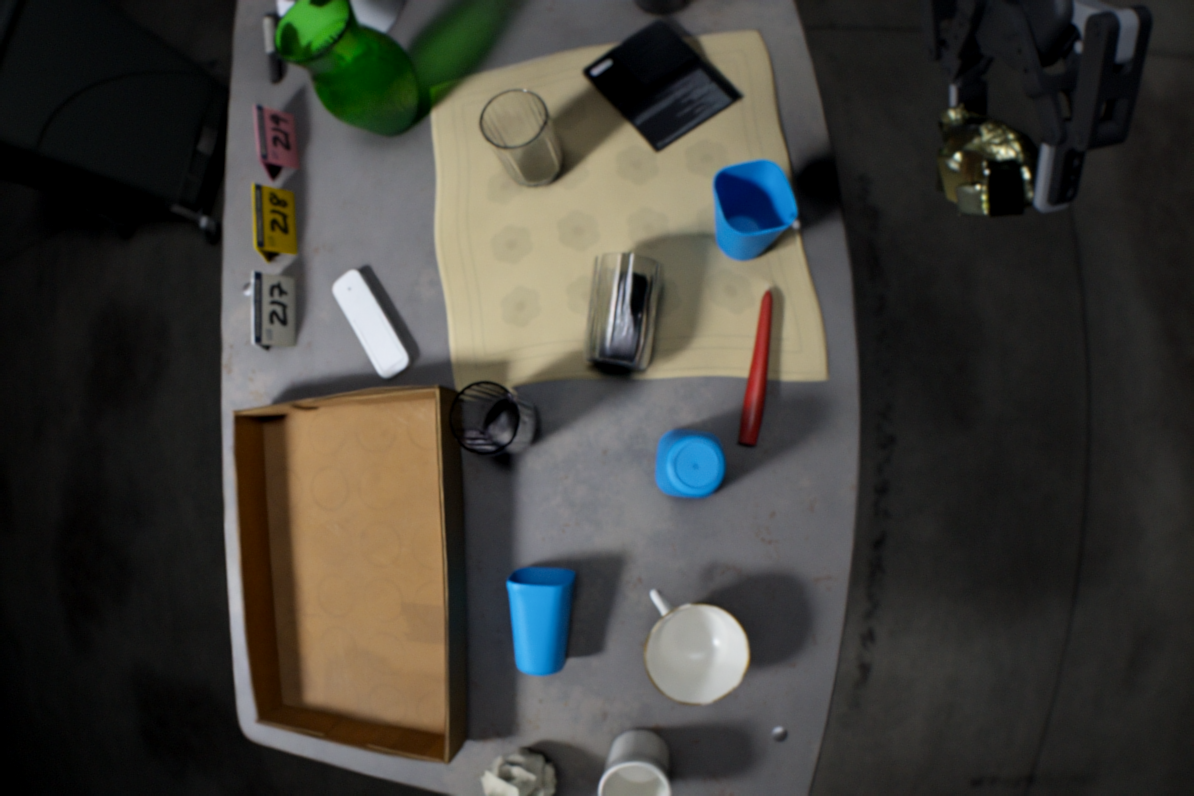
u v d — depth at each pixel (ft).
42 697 8.168
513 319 1.852
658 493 1.694
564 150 1.686
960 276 2.577
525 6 1.651
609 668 1.817
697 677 1.605
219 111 4.770
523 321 1.837
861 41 2.564
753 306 1.482
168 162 4.562
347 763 2.372
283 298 2.218
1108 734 2.114
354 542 2.221
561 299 1.768
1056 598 2.394
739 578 1.592
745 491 1.561
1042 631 2.458
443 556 1.862
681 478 1.374
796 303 1.416
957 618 2.817
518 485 1.911
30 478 7.592
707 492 1.349
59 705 7.917
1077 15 0.259
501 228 1.829
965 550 2.768
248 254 2.347
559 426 1.824
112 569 6.787
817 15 2.676
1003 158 0.491
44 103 3.315
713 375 1.570
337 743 2.141
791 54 1.263
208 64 4.437
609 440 1.751
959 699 2.810
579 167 1.673
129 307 6.213
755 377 1.464
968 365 2.641
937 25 0.515
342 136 2.073
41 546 7.607
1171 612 1.836
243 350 2.405
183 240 5.717
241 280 2.377
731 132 1.418
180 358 5.866
